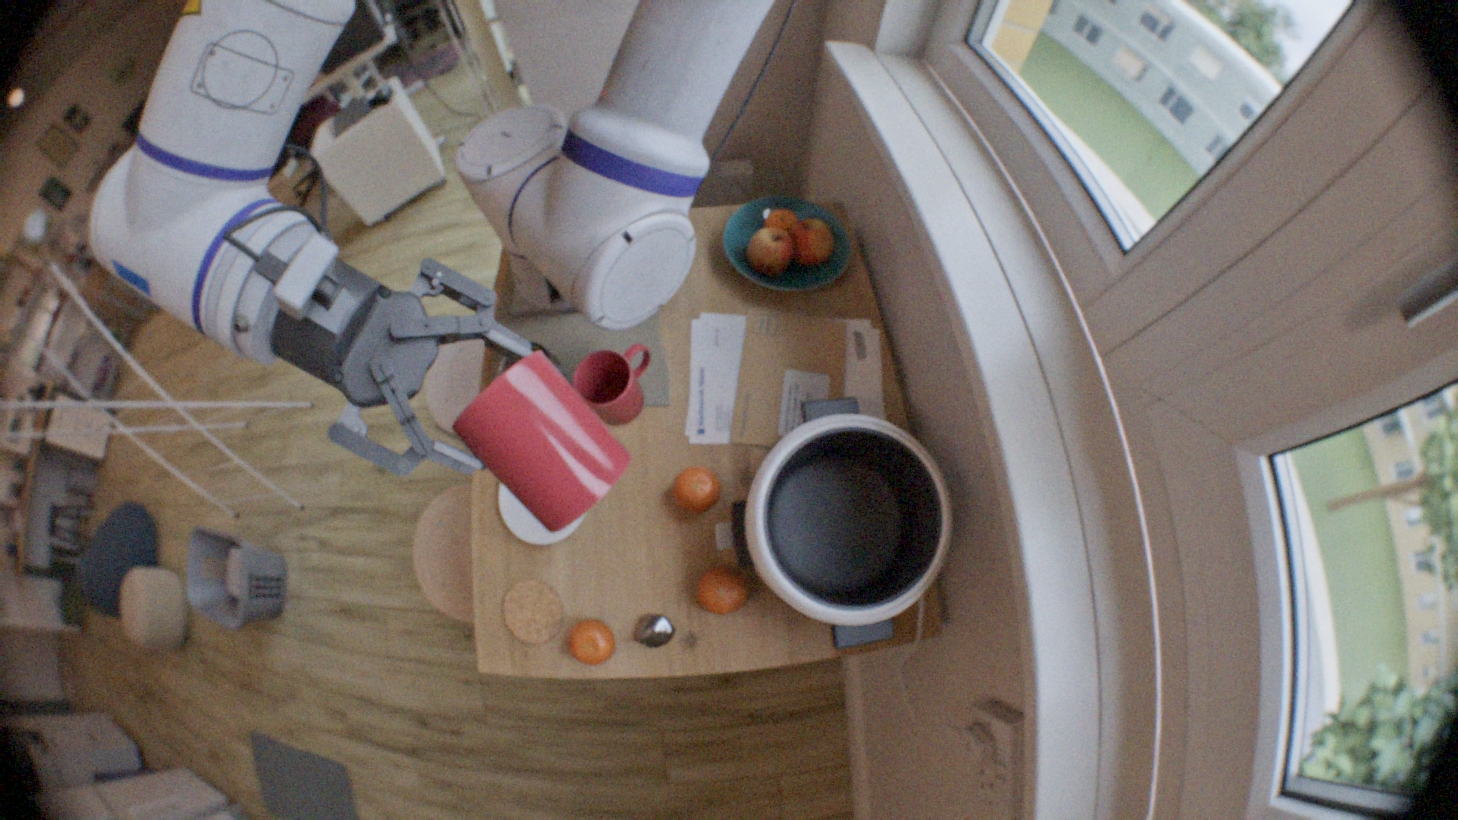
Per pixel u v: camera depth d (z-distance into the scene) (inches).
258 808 31.74
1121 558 11.63
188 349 64.23
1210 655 7.48
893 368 26.11
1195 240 8.44
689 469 22.43
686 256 19.15
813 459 21.53
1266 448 6.58
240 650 42.56
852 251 29.07
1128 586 11.27
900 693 29.47
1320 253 4.11
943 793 20.42
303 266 5.40
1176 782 7.32
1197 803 5.70
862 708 39.60
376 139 54.29
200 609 35.49
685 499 21.81
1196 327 9.13
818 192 40.39
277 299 5.28
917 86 20.18
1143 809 7.97
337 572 48.63
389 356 8.81
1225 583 7.50
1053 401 13.68
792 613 21.65
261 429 56.26
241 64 3.48
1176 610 9.81
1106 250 12.78
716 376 25.93
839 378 25.70
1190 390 9.25
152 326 69.35
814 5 26.07
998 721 14.51
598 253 15.31
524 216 16.86
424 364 9.40
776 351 26.31
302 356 7.15
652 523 23.31
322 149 49.01
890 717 31.35
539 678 45.30
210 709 37.22
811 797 40.12
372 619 46.69
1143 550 11.65
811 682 45.19
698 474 22.14
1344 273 3.34
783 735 43.08
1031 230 16.38
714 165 41.93
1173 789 7.31
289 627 45.10
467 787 39.51
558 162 14.95
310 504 51.91
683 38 11.37
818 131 36.50
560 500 9.85
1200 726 6.97
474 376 38.87
